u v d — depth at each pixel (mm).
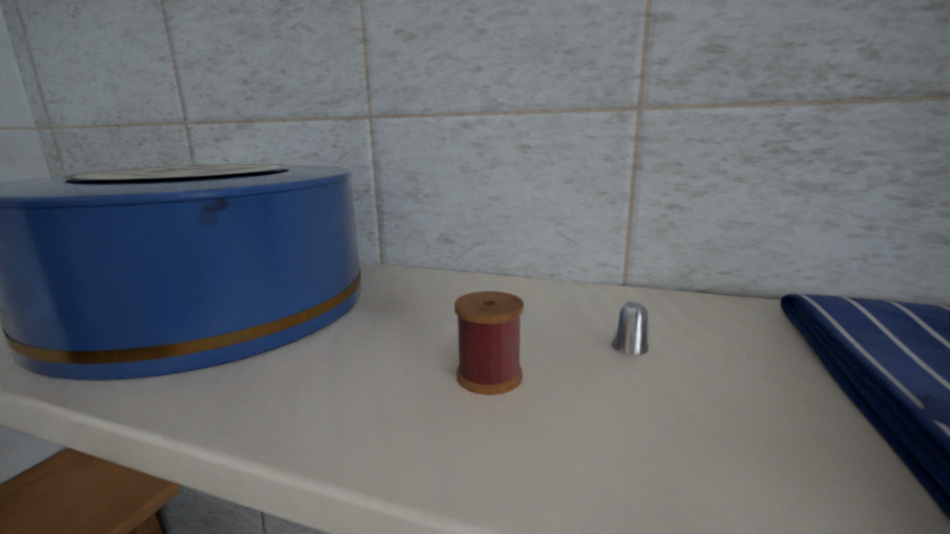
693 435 160
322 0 336
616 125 292
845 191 261
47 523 451
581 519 126
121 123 442
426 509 130
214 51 381
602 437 160
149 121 429
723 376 198
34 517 454
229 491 156
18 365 219
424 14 314
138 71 416
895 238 259
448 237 356
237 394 191
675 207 294
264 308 221
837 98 250
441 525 127
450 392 189
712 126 274
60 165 491
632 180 298
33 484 486
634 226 306
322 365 214
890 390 162
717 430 162
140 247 189
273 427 168
